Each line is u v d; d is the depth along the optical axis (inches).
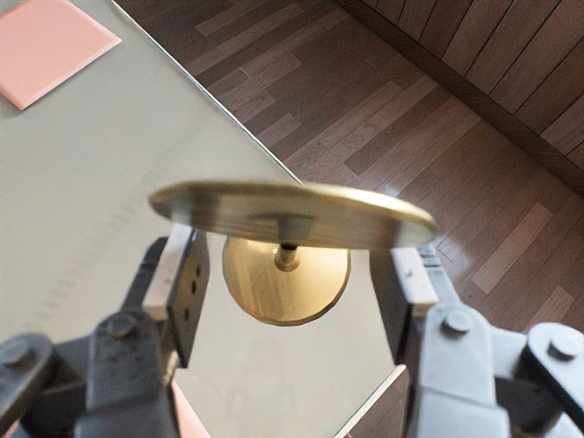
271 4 66.01
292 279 6.68
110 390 2.61
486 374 2.68
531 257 50.79
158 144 19.43
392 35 62.43
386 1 59.45
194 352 15.70
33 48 20.95
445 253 50.10
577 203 54.69
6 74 20.13
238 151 19.61
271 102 57.66
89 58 20.94
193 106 20.50
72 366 2.99
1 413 2.47
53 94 20.17
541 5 44.10
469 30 52.48
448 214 52.41
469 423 2.20
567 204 54.49
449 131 58.01
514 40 48.84
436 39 57.12
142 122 19.87
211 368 15.51
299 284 6.70
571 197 55.01
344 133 56.40
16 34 21.26
